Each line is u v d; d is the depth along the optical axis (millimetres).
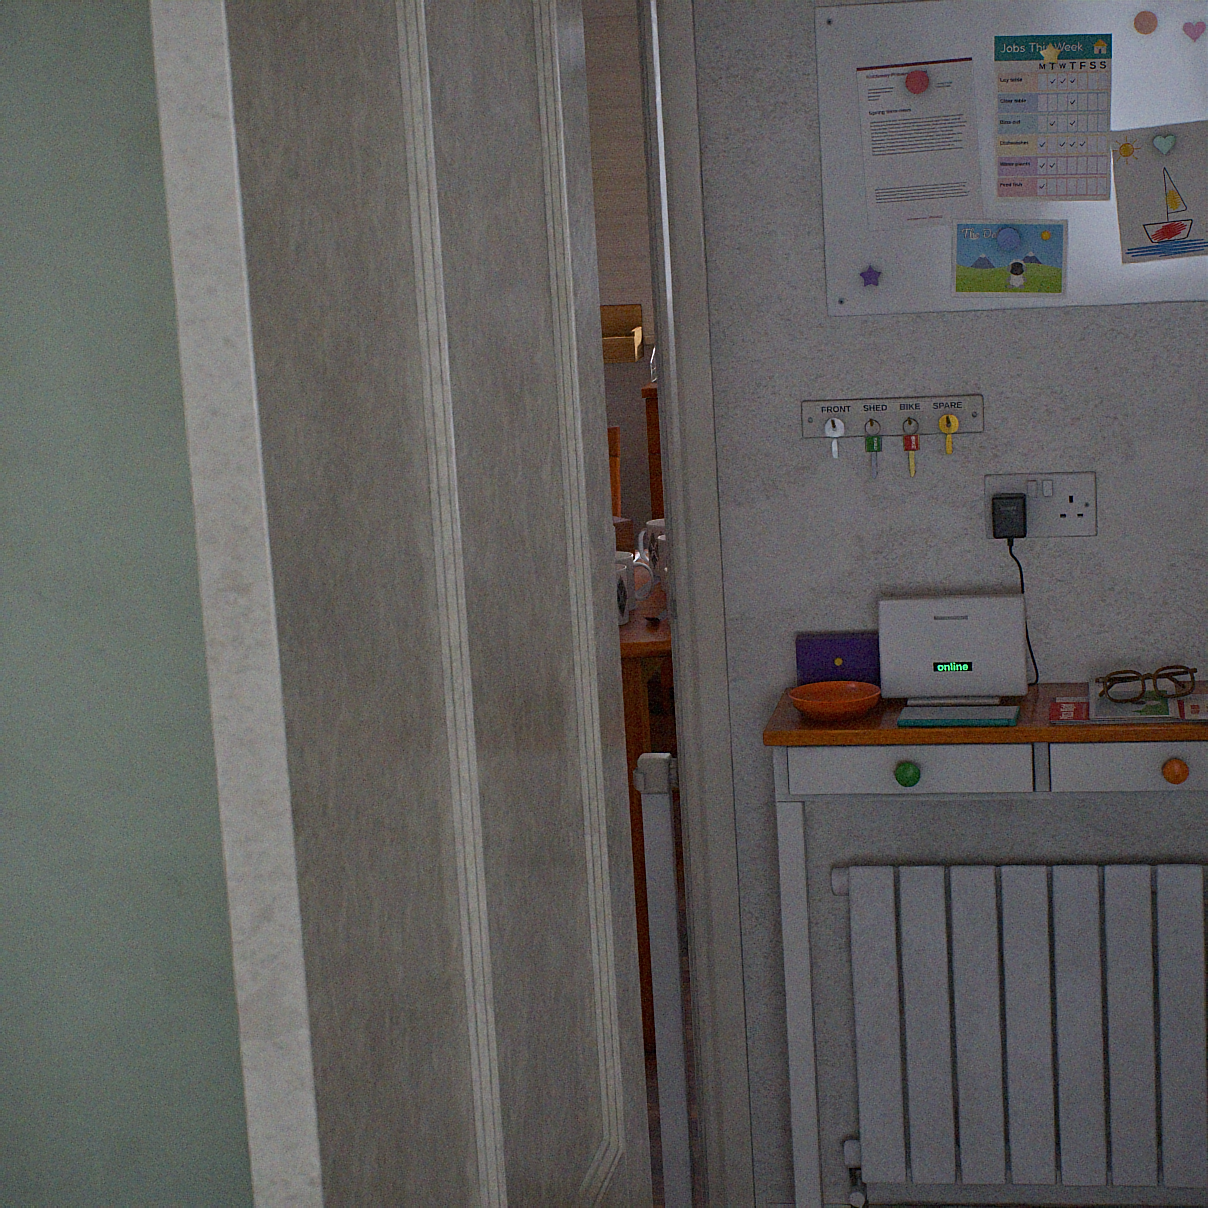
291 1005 1340
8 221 2176
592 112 7640
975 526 3806
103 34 2134
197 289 1280
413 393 1609
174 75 1262
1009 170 3694
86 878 2272
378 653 1524
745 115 3752
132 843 2259
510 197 1868
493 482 1747
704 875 3955
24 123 2158
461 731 1676
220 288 1278
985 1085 3869
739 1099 4005
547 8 1960
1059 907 3802
